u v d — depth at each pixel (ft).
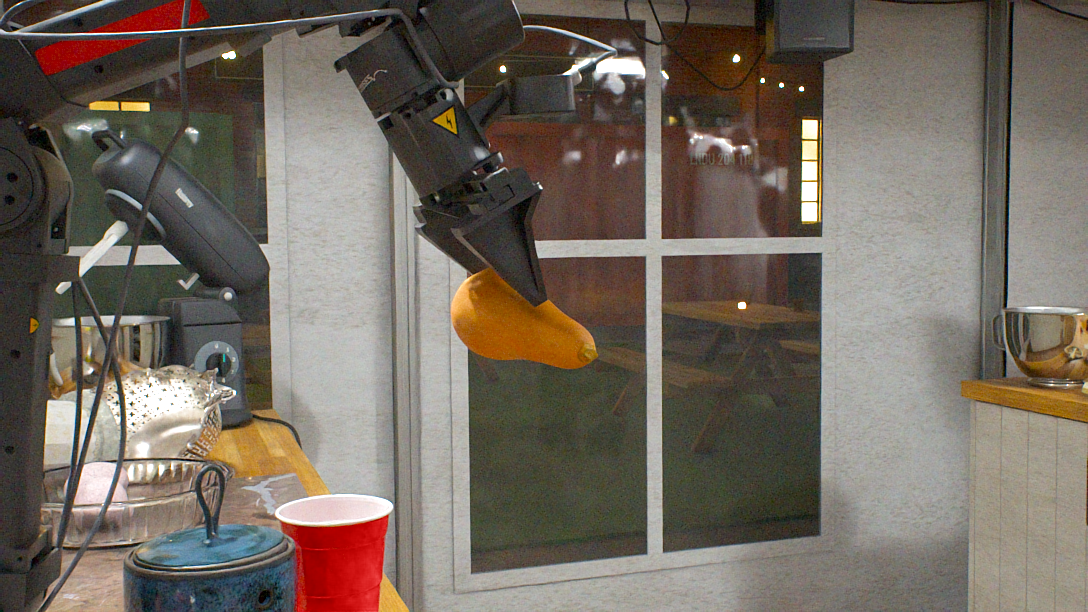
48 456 4.590
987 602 8.278
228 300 6.681
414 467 9.249
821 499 10.746
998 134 10.941
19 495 2.323
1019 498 7.933
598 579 10.066
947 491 11.243
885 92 10.734
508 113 2.512
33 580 2.351
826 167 10.556
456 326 2.563
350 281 9.192
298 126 8.996
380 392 9.327
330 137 9.081
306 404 9.142
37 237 2.286
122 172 6.250
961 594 11.373
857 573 10.948
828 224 10.598
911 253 10.940
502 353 2.541
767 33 9.555
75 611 3.440
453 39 2.390
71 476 2.531
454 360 9.495
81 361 2.518
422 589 9.539
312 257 9.090
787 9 9.099
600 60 2.618
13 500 2.317
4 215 2.229
